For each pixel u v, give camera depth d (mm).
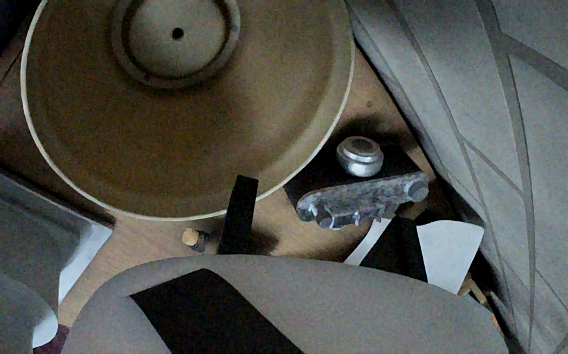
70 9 163
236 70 259
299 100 228
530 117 121
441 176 433
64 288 344
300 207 305
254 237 397
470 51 132
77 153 186
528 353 879
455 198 446
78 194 298
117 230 336
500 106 142
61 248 306
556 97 93
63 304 374
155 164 233
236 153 243
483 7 98
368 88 326
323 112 208
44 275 258
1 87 220
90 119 210
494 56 116
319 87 211
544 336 409
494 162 204
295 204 310
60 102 181
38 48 138
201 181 232
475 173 267
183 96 263
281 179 218
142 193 210
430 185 441
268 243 410
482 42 117
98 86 219
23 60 128
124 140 229
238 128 252
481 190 284
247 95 256
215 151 248
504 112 142
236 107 257
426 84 224
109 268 362
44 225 286
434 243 419
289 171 217
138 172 221
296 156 218
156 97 255
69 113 190
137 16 215
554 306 261
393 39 214
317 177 317
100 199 186
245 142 246
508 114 140
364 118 345
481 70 135
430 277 427
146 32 224
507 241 309
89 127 207
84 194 179
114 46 233
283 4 211
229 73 261
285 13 216
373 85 325
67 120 187
